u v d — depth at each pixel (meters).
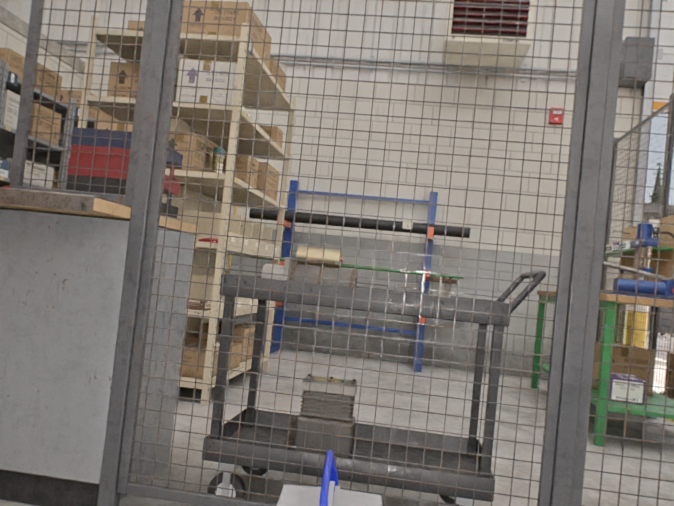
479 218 6.299
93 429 1.898
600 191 1.750
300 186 6.551
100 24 6.948
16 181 1.978
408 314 1.933
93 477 1.891
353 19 6.562
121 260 1.912
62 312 1.929
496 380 1.904
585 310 1.728
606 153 1.753
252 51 3.737
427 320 6.318
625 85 6.107
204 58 3.947
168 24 1.934
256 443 2.229
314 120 6.566
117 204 1.826
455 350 6.268
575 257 1.738
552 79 6.272
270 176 4.674
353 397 2.176
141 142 1.917
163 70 1.930
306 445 2.131
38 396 1.926
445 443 2.381
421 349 6.191
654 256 4.707
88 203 1.696
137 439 2.124
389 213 6.418
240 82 3.577
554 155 6.235
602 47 1.755
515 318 6.209
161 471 2.354
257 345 2.452
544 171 6.241
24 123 1.984
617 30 1.765
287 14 6.679
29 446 1.922
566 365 1.727
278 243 4.981
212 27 3.735
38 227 1.952
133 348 1.903
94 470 1.892
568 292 1.748
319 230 6.504
